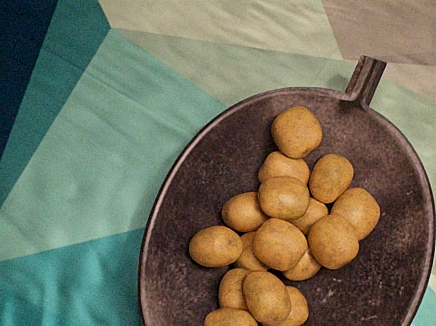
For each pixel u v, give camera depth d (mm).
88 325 817
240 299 751
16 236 849
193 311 773
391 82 905
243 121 803
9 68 914
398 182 788
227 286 759
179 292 771
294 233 742
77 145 883
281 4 939
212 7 939
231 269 812
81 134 887
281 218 757
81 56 919
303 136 767
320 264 784
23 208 859
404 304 737
